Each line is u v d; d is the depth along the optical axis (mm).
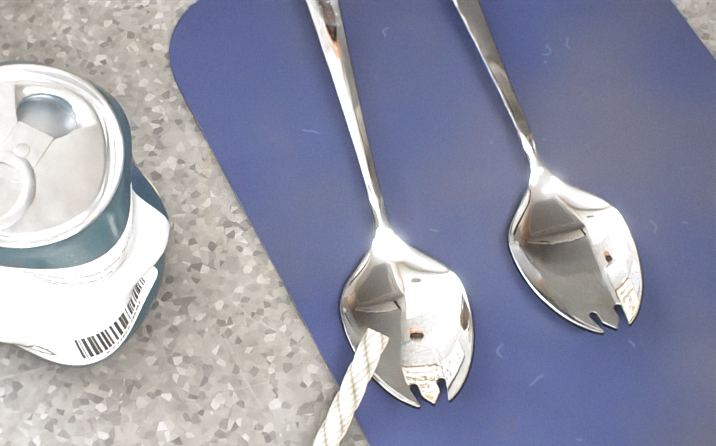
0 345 443
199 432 428
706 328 435
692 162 462
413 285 443
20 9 503
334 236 453
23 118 396
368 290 442
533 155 455
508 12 492
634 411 423
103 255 386
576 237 449
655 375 428
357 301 439
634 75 478
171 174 469
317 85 480
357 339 431
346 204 459
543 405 425
